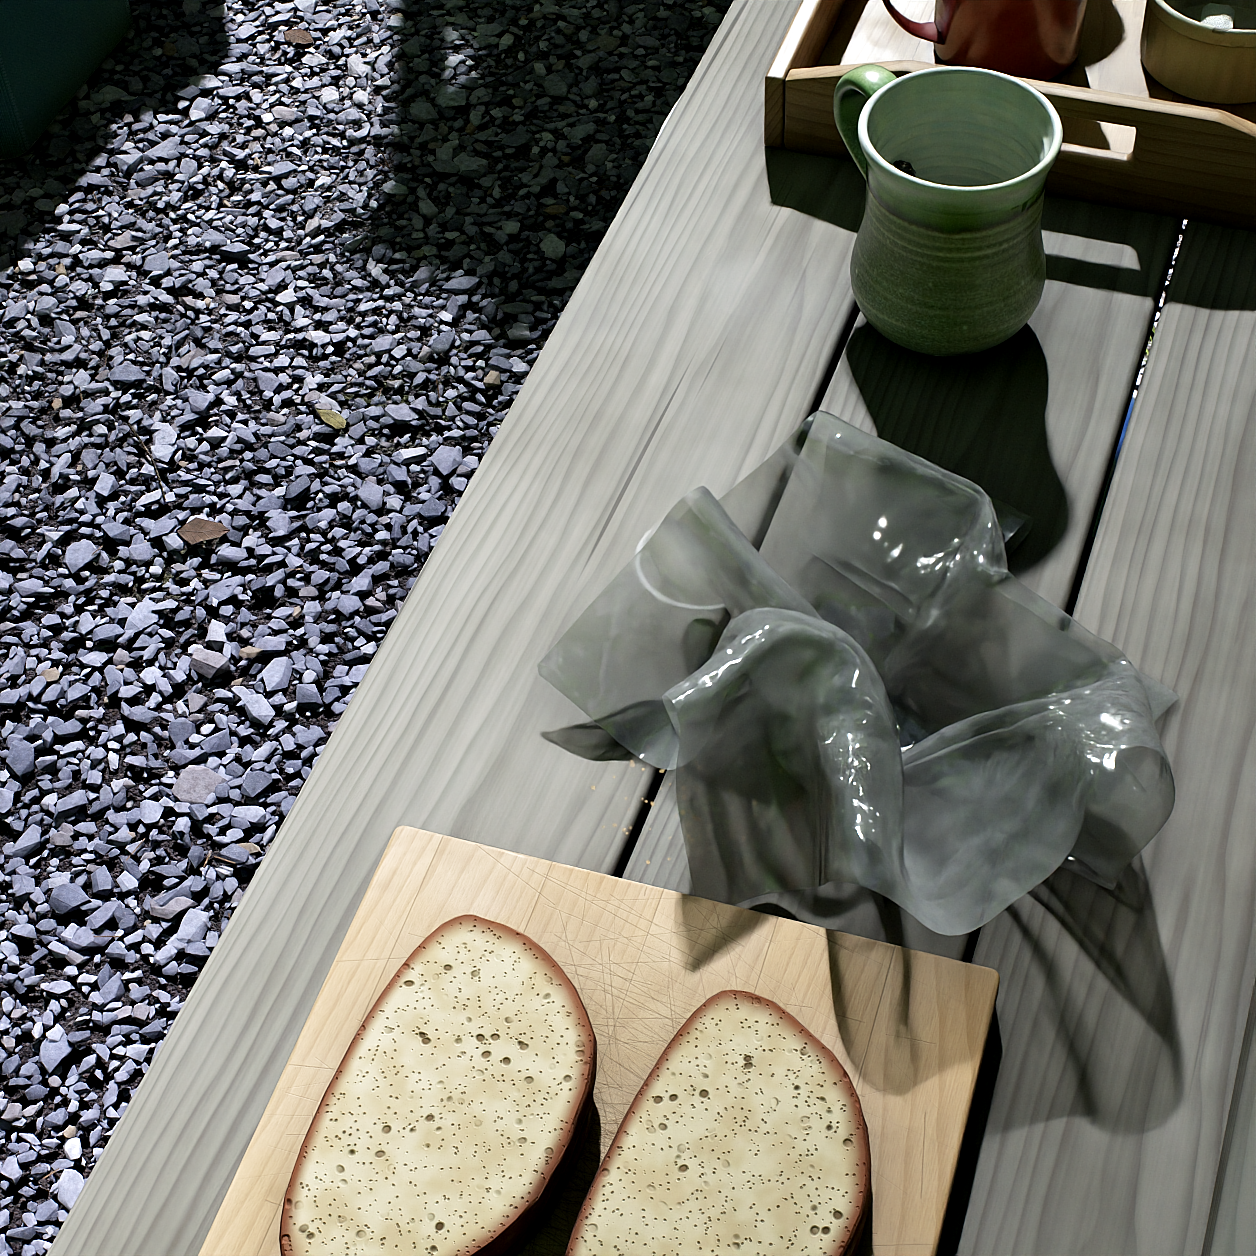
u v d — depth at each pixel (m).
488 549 0.963
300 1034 0.787
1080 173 1.088
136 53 2.577
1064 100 1.059
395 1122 0.733
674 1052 0.745
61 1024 1.723
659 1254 0.699
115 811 1.849
